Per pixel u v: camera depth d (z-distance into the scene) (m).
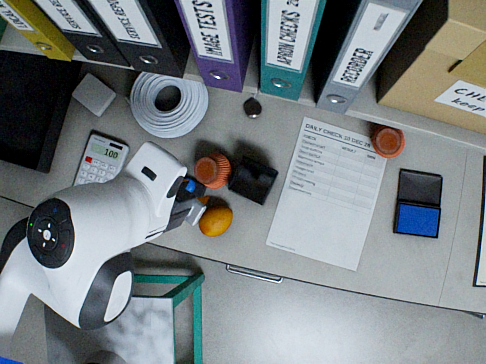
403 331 1.702
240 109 0.961
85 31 0.460
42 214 0.398
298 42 0.374
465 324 1.681
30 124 0.987
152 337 1.067
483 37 0.295
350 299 1.742
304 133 0.943
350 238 0.904
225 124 0.958
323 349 1.717
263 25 0.360
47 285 0.445
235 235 0.922
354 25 0.311
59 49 0.532
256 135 0.951
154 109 0.919
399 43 0.460
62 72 1.001
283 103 0.957
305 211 0.919
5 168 0.980
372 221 0.907
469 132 0.525
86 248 0.399
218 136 0.956
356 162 0.926
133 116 0.975
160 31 0.419
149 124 0.911
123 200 0.459
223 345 1.748
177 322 1.774
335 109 0.527
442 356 1.668
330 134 0.939
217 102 0.967
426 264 0.884
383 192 0.915
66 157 0.972
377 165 0.922
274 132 0.949
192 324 1.769
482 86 0.388
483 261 0.870
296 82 0.479
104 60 0.559
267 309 1.760
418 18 0.390
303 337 1.731
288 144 0.943
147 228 0.495
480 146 0.521
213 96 0.970
